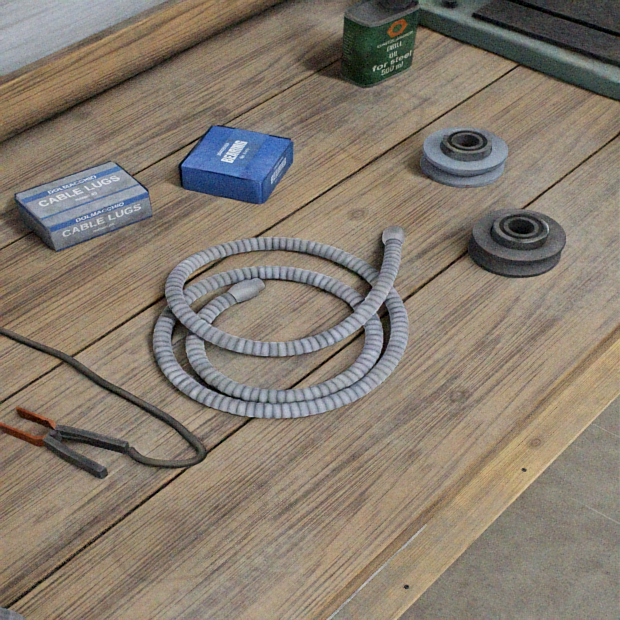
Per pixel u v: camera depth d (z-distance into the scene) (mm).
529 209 1100
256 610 768
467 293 1009
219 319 981
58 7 1191
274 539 811
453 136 1123
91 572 789
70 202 1035
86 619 762
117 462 862
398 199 1110
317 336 939
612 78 1224
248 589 780
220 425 891
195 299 989
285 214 1090
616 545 1758
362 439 881
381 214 1092
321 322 979
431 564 1498
